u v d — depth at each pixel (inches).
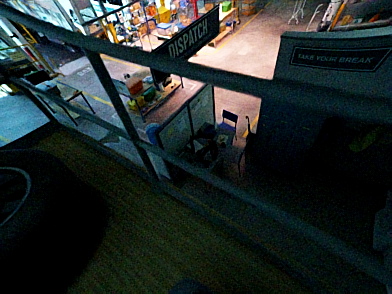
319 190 154.20
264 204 26.96
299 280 36.81
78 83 302.13
